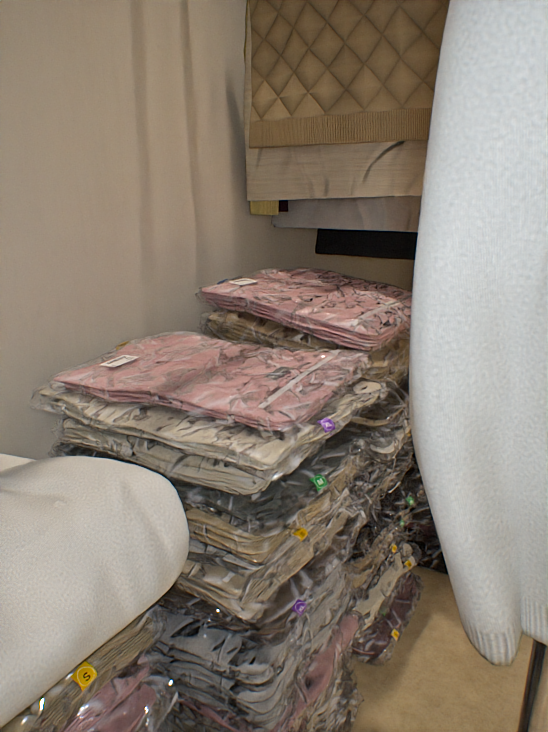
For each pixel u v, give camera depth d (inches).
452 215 10.40
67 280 35.12
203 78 42.71
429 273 11.06
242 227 49.61
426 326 11.50
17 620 15.74
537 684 14.85
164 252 41.96
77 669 18.67
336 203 47.27
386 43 35.38
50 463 21.38
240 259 50.03
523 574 14.01
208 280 46.73
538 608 14.00
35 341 33.80
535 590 13.89
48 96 32.08
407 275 86.54
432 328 11.38
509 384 12.17
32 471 21.07
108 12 34.59
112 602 17.93
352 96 37.88
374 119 37.39
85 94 34.16
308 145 40.90
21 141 31.13
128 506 19.19
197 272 45.42
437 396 11.84
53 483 20.16
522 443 12.64
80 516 18.28
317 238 56.56
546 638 14.01
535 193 9.65
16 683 14.44
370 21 35.80
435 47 33.76
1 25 29.08
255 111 42.62
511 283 10.81
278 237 54.68
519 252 10.38
